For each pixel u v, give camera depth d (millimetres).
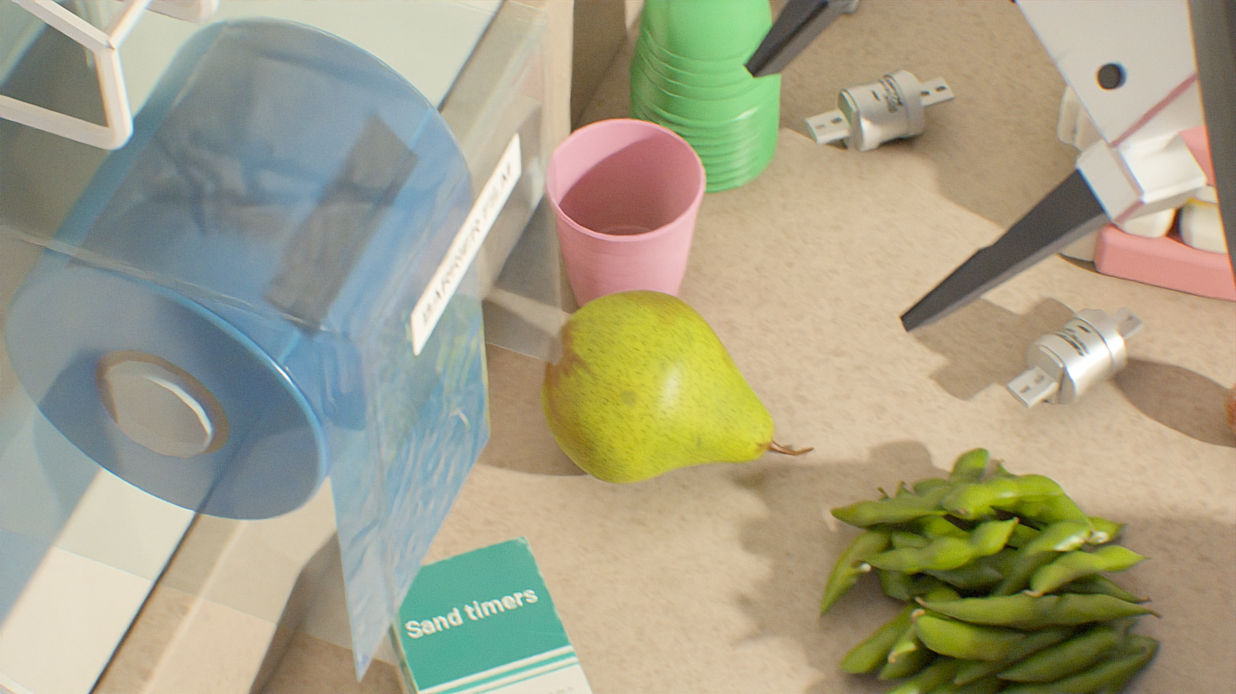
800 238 1340
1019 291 1320
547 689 1145
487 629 1162
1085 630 1194
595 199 1313
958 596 1195
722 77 1307
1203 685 1197
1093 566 1195
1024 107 1387
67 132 694
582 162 1296
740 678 1200
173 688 1104
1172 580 1227
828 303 1317
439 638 1159
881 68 1402
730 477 1260
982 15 1423
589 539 1242
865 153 1370
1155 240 1303
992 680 1181
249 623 1160
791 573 1231
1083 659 1176
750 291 1321
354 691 1198
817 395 1286
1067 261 1330
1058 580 1177
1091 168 721
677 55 1302
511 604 1169
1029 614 1164
